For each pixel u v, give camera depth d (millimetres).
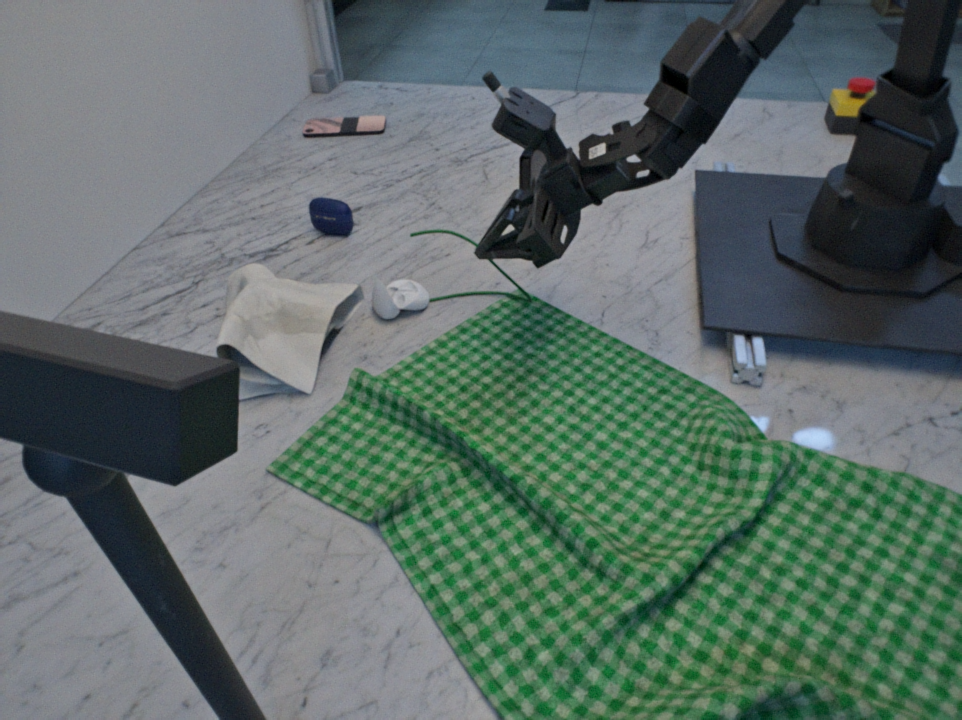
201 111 1029
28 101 733
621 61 3768
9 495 600
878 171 743
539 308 787
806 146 1120
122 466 171
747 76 565
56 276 796
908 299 729
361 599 515
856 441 624
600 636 468
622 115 1242
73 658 485
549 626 490
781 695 420
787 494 572
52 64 757
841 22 4251
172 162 977
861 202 727
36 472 200
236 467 618
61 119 778
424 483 574
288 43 1261
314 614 506
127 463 171
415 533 554
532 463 608
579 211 679
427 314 790
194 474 174
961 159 2720
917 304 721
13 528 572
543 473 599
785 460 567
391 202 1004
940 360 707
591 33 4198
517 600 506
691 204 977
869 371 696
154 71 919
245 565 540
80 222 822
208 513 579
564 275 845
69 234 808
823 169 1053
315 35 1338
